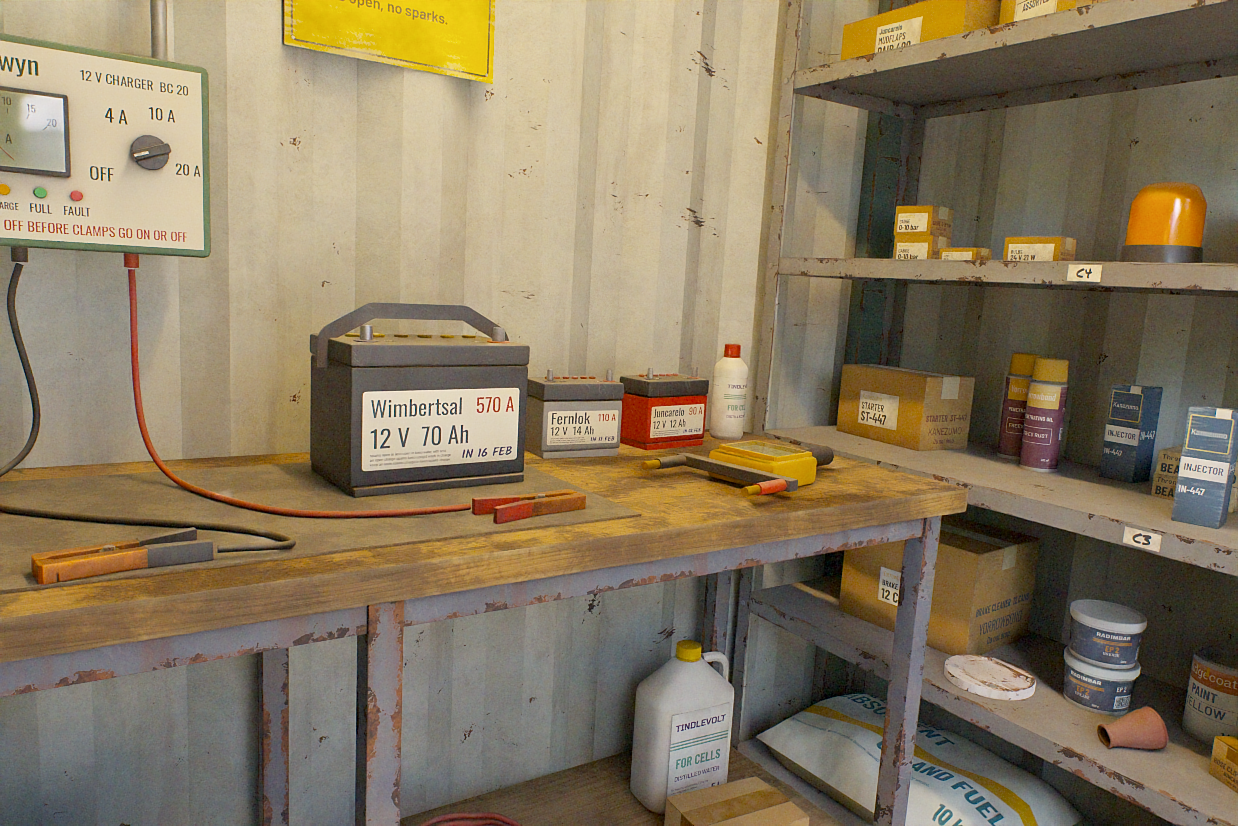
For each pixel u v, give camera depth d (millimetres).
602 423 1526
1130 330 1672
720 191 1870
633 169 1733
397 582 916
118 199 1095
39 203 1052
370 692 952
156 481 1175
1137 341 1663
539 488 1261
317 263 1437
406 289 1487
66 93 1049
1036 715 1473
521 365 1273
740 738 2122
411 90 1438
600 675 1897
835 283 2062
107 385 1284
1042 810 1697
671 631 1990
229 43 1282
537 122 1580
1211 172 1577
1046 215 1820
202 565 866
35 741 1291
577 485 1310
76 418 1251
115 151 1086
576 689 1871
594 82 1648
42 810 1308
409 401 1177
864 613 1854
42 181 1050
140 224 1113
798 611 1888
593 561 1051
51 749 1302
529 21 1552
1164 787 1272
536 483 1290
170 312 1330
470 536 1022
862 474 1513
